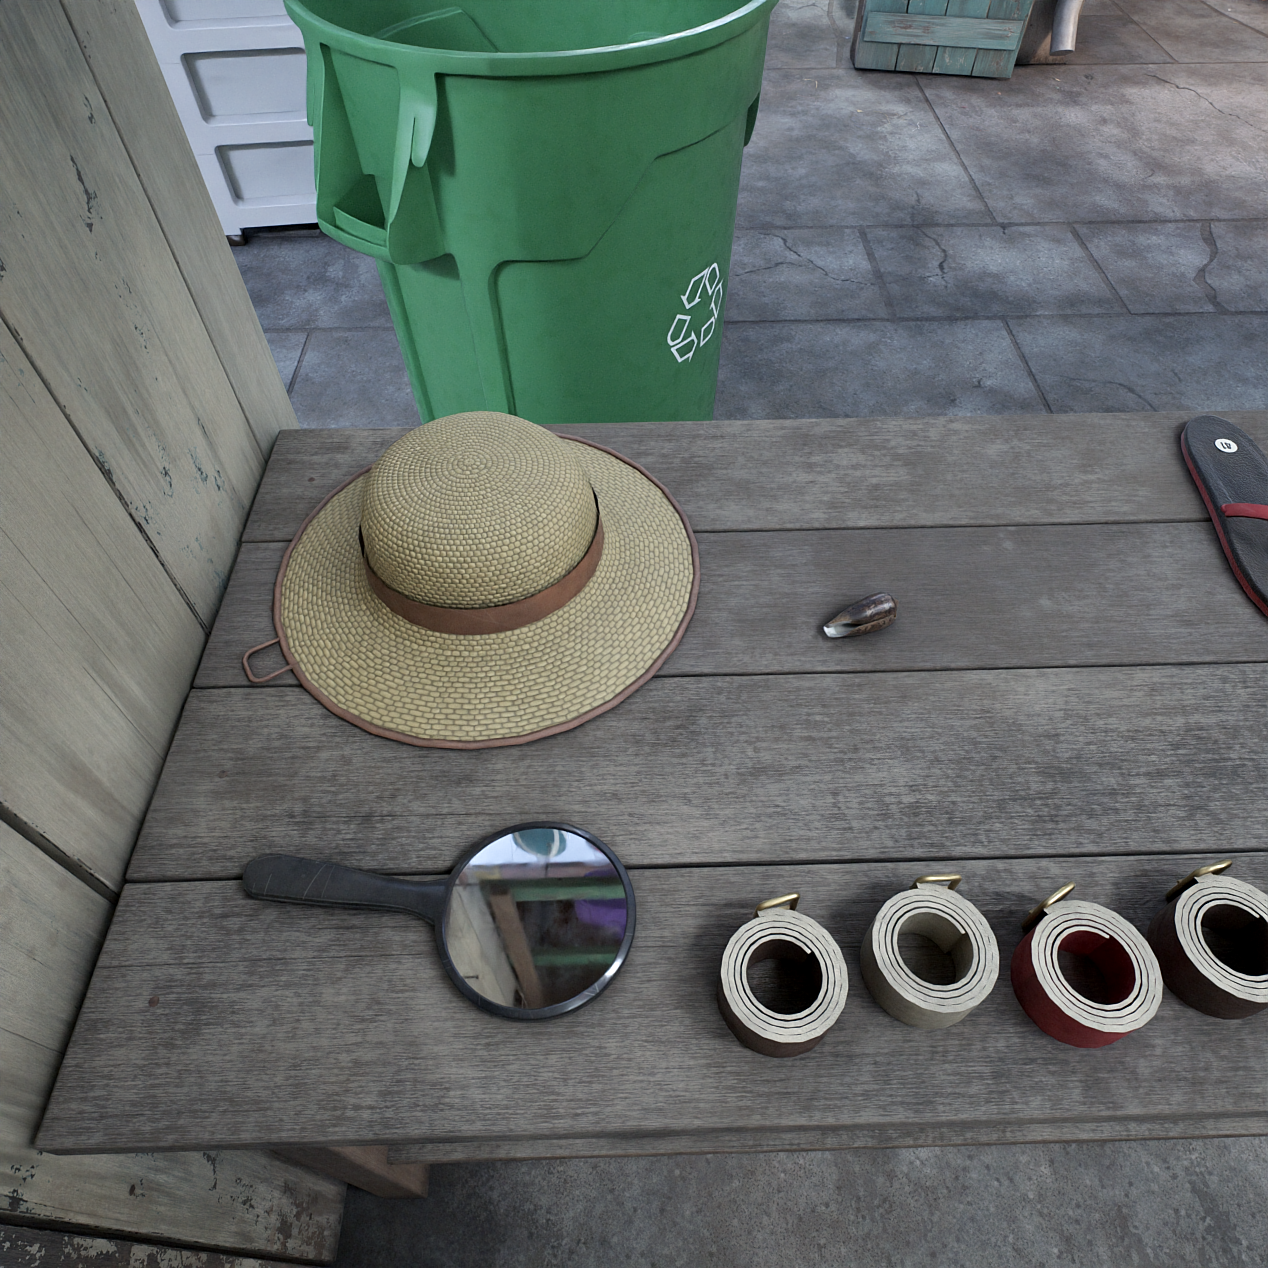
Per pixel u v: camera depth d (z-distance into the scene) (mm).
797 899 479
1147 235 2198
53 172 488
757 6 992
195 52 1851
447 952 484
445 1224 928
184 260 633
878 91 2755
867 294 2034
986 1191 945
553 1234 922
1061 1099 449
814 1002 446
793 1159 964
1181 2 3248
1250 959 486
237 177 2090
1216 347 1901
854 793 557
